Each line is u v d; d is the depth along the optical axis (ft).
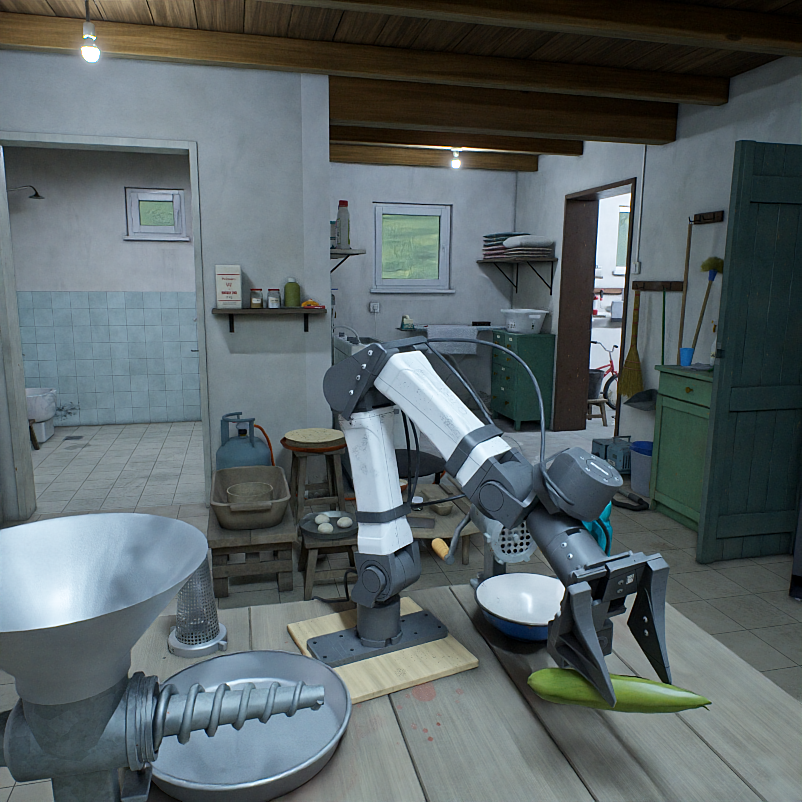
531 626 3.033
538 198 19.995
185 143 11.531
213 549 8.948
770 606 9.051
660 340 14.462
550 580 3.513
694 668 3.010
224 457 11.689
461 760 2.421
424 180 20.807
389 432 2.969
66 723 1.701
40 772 1.733
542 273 19.910
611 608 2.345
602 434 19.125
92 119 11.166
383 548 2.903
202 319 12.121
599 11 8.655
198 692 1.916
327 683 2.764
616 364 23.566
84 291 19.090
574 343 19.062
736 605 9.071
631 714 2.686
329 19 9.573
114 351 19.564
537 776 2.346
